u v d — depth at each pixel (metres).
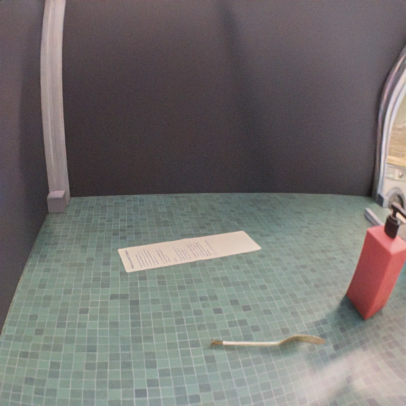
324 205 0.745
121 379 0.336
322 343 0.348
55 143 0.671
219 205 0.733
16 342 0.377
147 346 0.381
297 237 0.604
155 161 0.747
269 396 0.298
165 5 0.556
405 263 0.488
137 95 0.670
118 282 0.493
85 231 0.631
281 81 0.656
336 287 0.458
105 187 0.771
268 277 0.495
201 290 0.474
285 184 0.793
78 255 0.558
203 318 0.422
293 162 0.763
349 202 0.771
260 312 0.426
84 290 0.475
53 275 0.507
